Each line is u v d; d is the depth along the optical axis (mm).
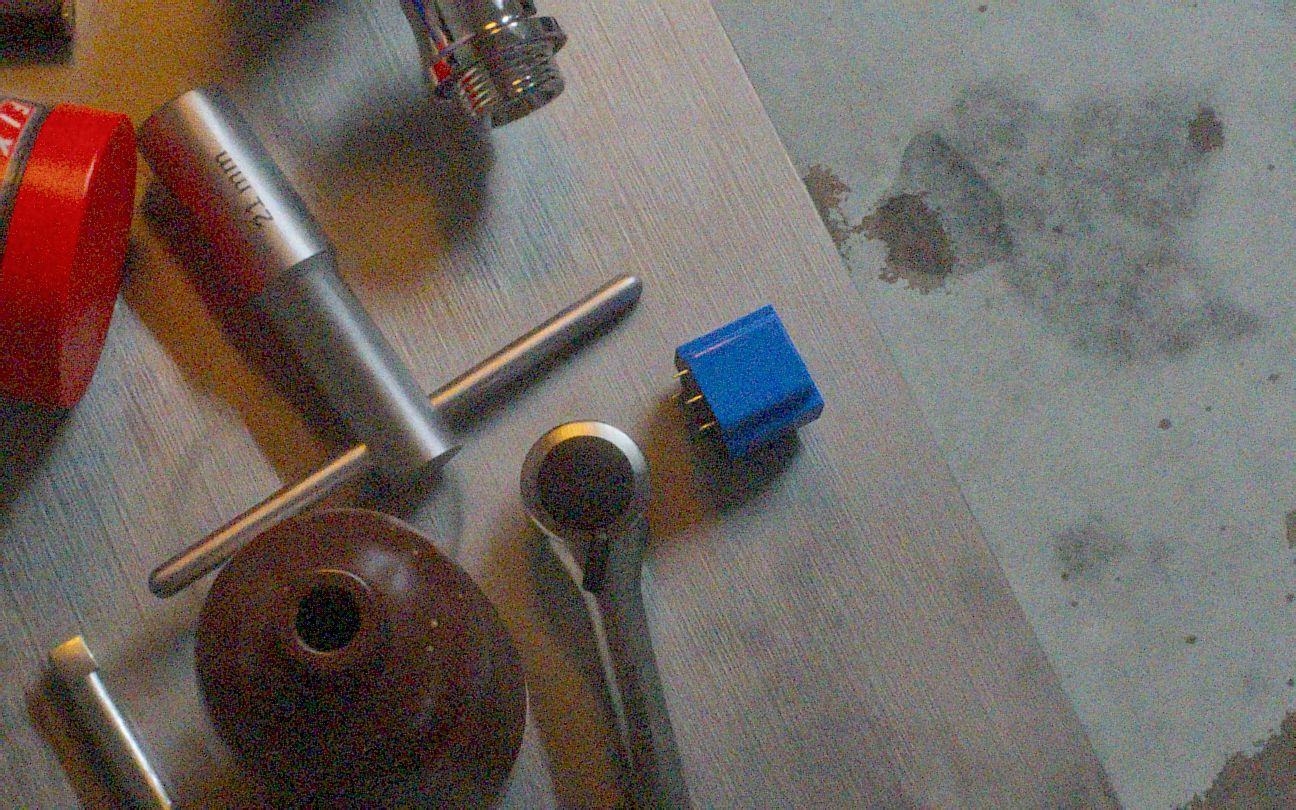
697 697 804
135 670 804
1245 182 1786
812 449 820
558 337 816
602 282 830
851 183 1782
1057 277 1771
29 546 811
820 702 805
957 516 817
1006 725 804
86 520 813
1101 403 1754
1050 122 1793
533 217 834
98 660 804
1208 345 1763
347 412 802
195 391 821
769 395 794
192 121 808
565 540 788
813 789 799
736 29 1803
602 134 840
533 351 814
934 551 815
